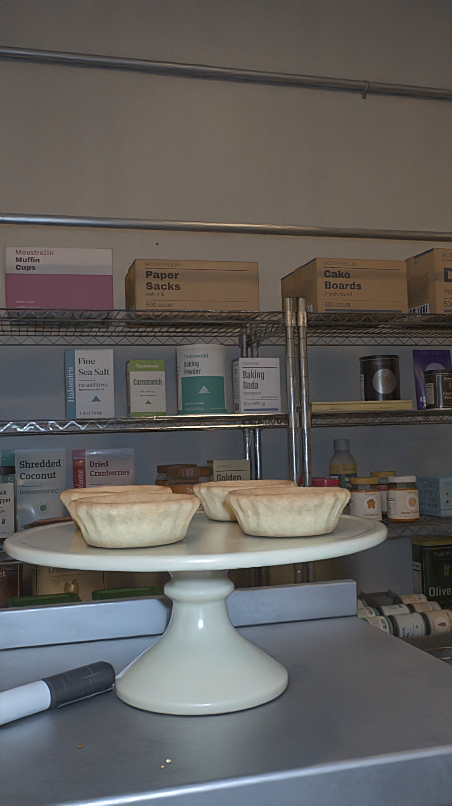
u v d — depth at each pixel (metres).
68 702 0.448
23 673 0.518
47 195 2.368
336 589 0.649
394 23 2.711
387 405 2.128
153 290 1.992
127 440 2.391
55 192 2.375
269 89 2.576
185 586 0.466
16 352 2.319
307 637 0.588
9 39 2.363
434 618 2.071
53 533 0.485
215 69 2.495
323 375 2.571
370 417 2.414
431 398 2.146
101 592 2.025
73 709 0.445
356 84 2.624
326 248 2.598
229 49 2.547
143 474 2.398
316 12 2.635
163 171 2.466
